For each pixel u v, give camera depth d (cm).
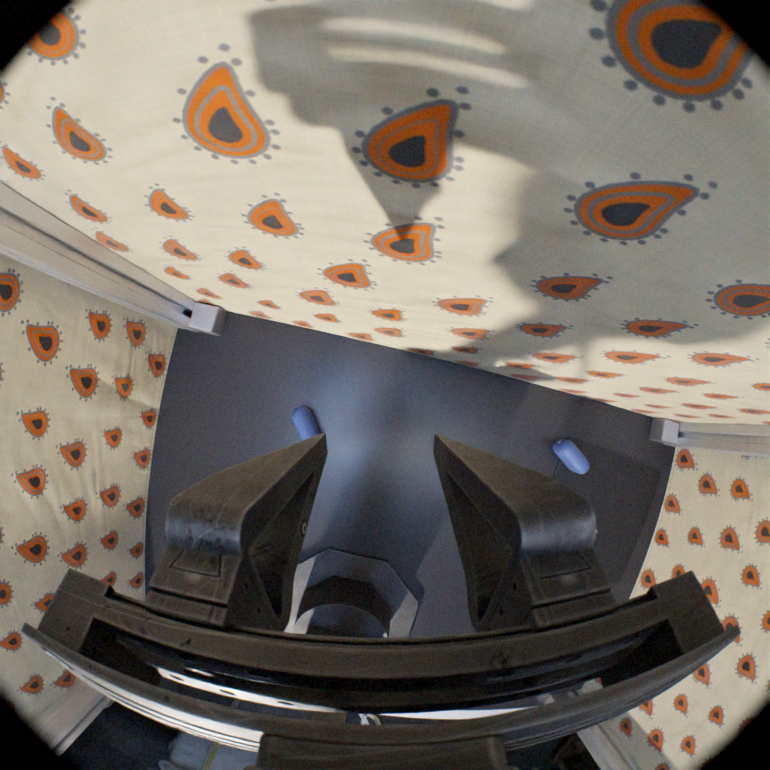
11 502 18.7
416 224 14.5
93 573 31.7
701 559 34.8
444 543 47.3
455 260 17.2
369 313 32.6
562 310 19.5
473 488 9.8
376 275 22.2
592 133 6.5
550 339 26.0
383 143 9.5
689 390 26.6
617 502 48.1
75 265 21.3
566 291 16.8
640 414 49.2
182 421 47.2
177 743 74.9
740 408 25.4
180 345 47.8
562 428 48.7
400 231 15.5
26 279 18.4
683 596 5.0
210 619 5.2
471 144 8.7
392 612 45.6
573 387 43.5
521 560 6.7
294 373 48.1
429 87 6.8
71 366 27.2
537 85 5.7
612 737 29.3
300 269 24.0
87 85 5.6
